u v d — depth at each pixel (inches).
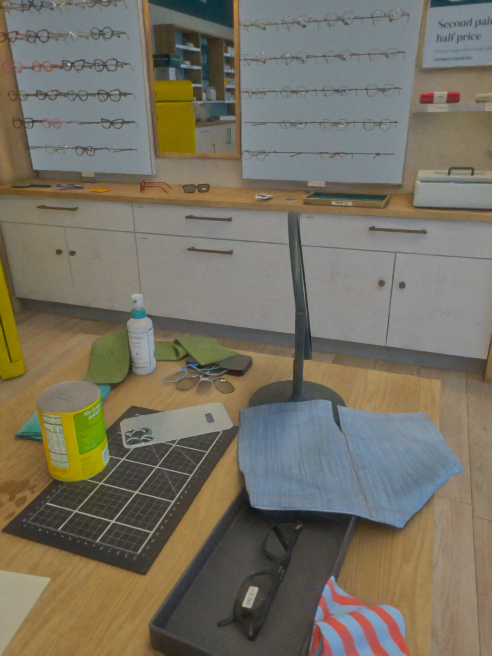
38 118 120.24
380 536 22.55
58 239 115.03
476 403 87.25
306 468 26.14
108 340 36.28
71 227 112.81
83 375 36.05
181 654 17.49
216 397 33.13
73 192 108.16
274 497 22.86
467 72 90.59
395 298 94.24
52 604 19.80
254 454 27.59
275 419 29.59
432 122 95.15
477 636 50.10
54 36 108.52
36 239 117.11
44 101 118.08
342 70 95.13
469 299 89.93
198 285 107.30
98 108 114.23
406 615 19.18
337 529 22.71
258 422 29.63
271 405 30.70
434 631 50.53
